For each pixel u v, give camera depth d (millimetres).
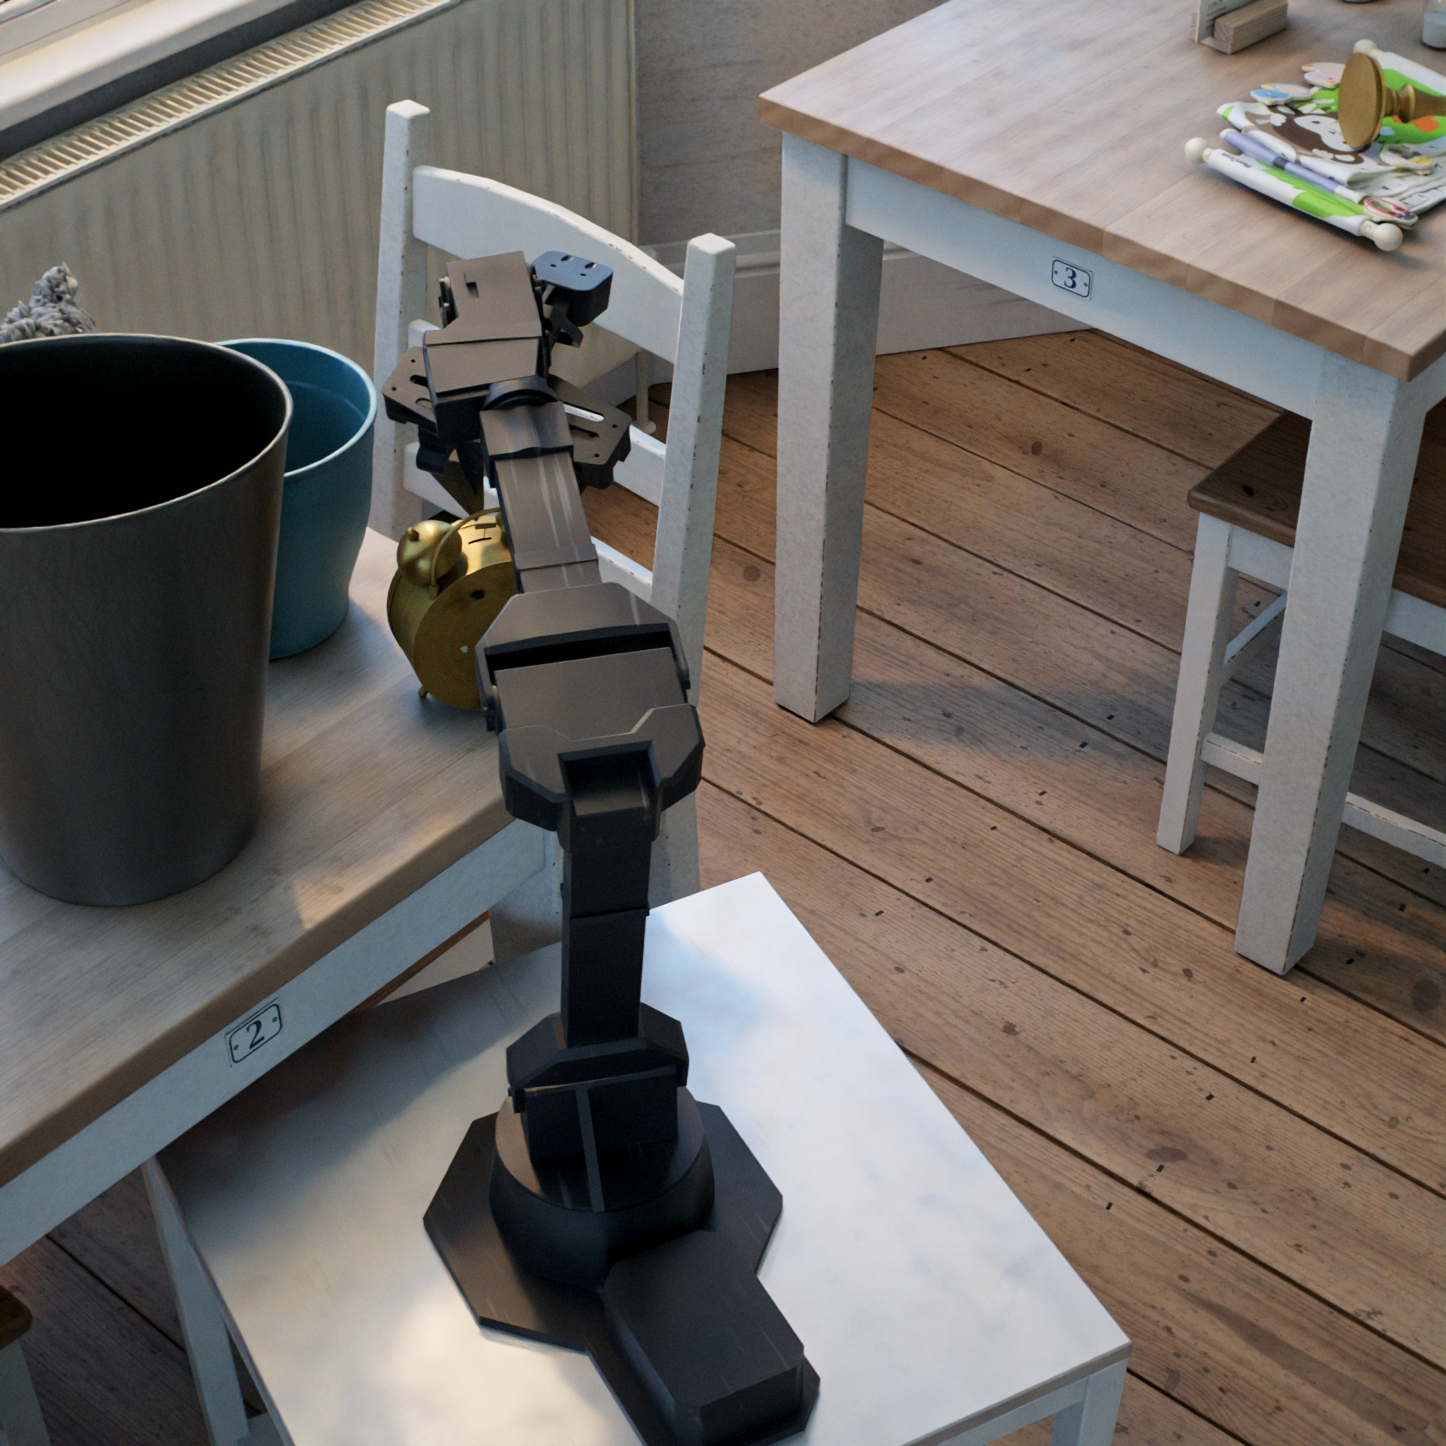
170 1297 2261
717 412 1968
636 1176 1509
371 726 1700
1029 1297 1542
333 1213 1588
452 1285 1546
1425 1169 2382
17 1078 1456
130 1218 2329
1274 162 2284
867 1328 1524
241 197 2557
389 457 2230
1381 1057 2492
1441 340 2105
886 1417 1475
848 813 2764
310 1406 1476
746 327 3387
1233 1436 2161
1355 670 2336
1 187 2349
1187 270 2183
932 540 3145
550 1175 1508
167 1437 2144
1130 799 2784
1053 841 2732
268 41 2583
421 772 1665
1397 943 2614
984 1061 2490
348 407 1750
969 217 2351
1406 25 2573
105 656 1430
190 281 2555
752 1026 1714
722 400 1965
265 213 2594
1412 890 2682
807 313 2547
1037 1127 2429
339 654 1758
